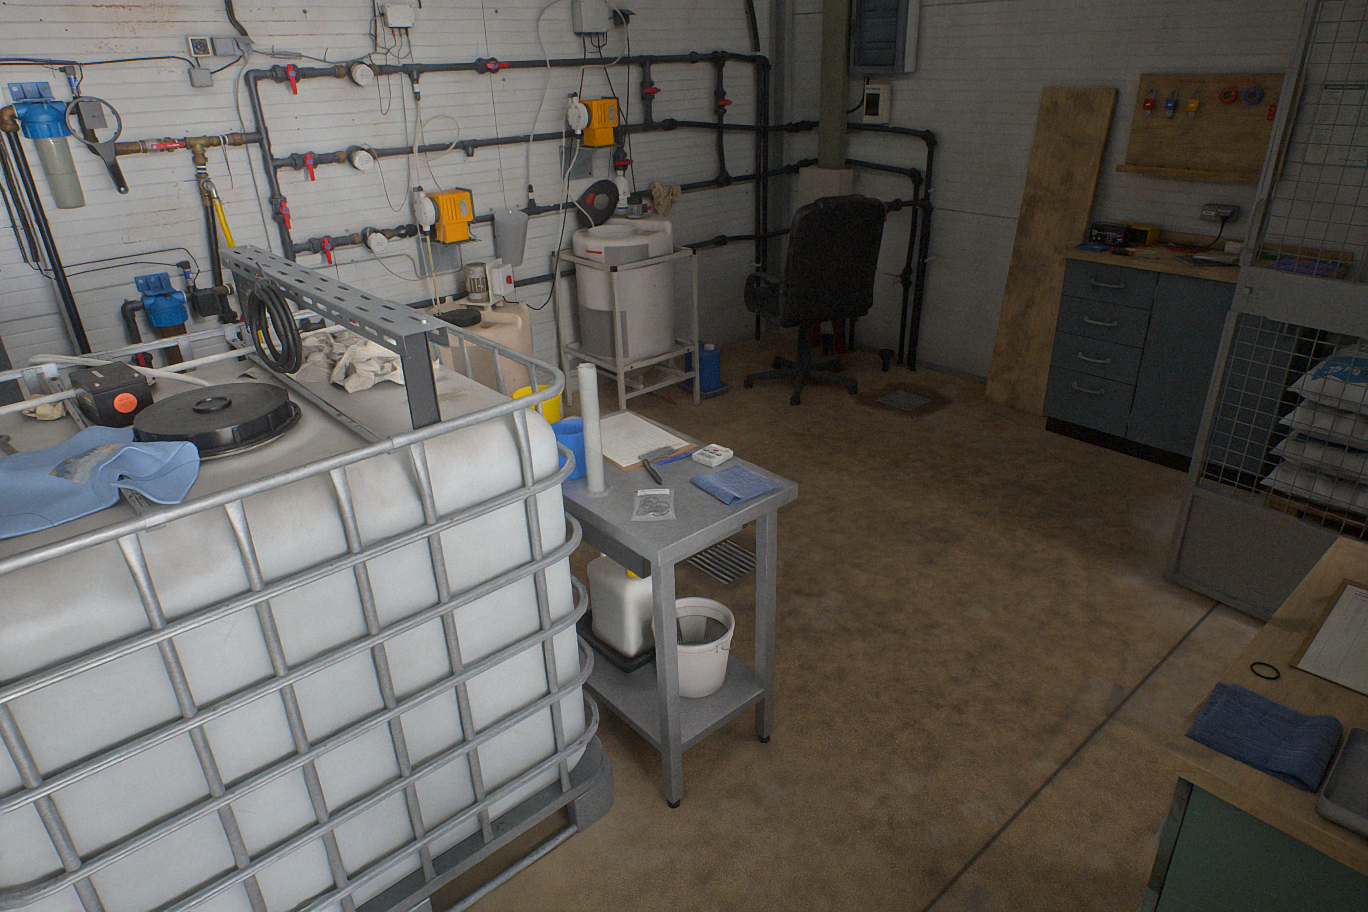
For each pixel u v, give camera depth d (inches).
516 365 152.61
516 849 82.20
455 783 72.61
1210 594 114.29
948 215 183.53
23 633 47.82
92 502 55.77
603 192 169.85
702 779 89.41
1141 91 147.41
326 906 65.70
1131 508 137.99
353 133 144.33
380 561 61.34
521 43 159.13
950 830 82.74
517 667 73.48
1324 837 39.71
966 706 98.07
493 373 150.14
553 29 162.43
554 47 163.67
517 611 71.39
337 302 63.53
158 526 50.41
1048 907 75.11
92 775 52.55
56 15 114.92
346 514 57.65
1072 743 92.46
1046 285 166.17
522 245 171.92
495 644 70.96
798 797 86.90
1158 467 150.77
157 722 54.18
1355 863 39.01
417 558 63.38
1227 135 139.87
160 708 54.04
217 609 53.34
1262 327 131.01
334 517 58.33
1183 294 138.01
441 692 66.96
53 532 52.83
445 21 148.79
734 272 213.55
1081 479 147.52
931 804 85.62
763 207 212.05
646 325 167.59
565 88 167.78
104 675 51.17
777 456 159.30
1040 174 163.07
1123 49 148.65
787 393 188.03
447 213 148.95
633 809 86.13
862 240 168.55
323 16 136.07
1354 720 45.92
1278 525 105.62
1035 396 172.02
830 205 161.44
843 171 193.09
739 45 193.08
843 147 194.13
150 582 50.65
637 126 178.52
